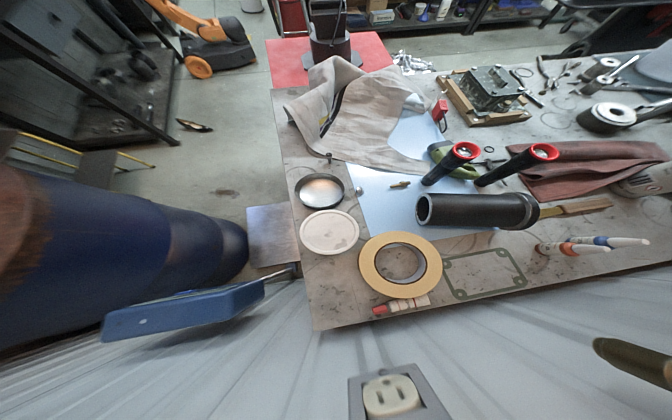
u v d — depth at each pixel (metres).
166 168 1.390
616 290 0.282
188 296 0.340
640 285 0.283
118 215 0.506
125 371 0.286
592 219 0.337
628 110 0.401
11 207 0.370
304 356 0.244
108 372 0.297
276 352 0.269
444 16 1.954
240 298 0.352
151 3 1.342
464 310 0.302
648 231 0.329
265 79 1.795
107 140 1.317
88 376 0.285
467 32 2.105
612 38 0.718
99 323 0.749
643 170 0.324
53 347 0.507
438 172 0.301
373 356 0.211
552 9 2.205
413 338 0.244
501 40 2.100
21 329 0.372
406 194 0.352
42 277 0.358
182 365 0.278
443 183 0.362
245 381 0.210
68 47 1.497
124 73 1.599
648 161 0.338
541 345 0.190
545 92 0.457
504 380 0.155
